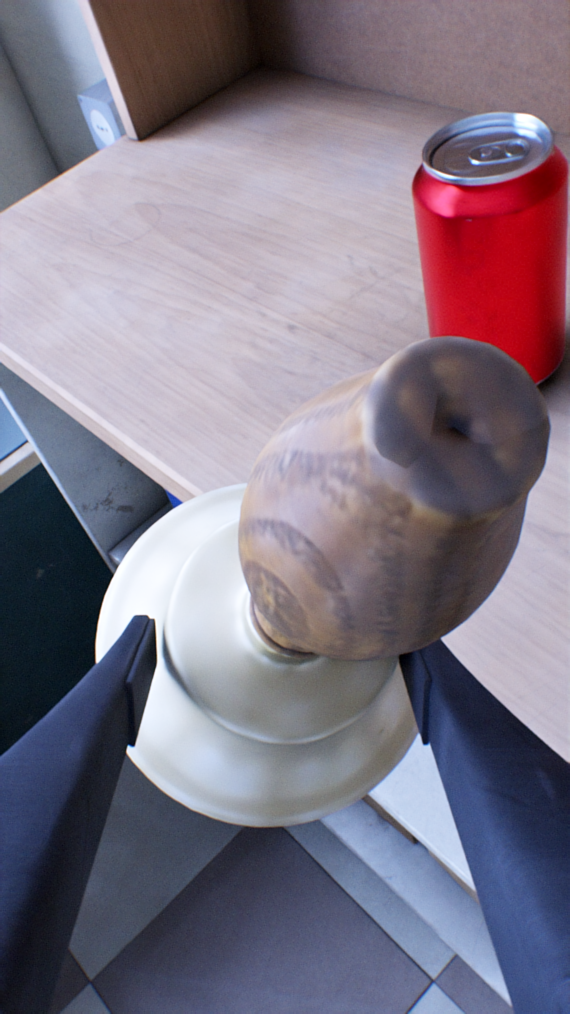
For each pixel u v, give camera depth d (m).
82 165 0.715
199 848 1.137
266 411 0.463
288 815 0.193
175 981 1.036
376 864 0.977
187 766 0.189
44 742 0.121
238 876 1.101
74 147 1.202
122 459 0.872
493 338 0.391
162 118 0.722
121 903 1.113
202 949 1.053
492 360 0.057
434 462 0.055
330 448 0.062
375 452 0.055
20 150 1.250
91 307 0.570
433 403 0.056
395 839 0.990
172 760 0.190
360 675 0.154
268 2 0.705
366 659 0.085
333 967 1.006
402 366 0.056
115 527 0.910
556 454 0.398
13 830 0.101
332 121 0.663
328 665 0.150
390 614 0.069
